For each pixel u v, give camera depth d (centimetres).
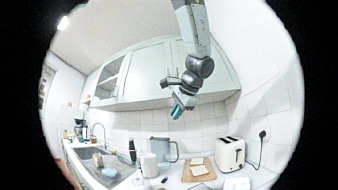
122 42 99.4
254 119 27.9
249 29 16.8
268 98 17.9
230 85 41.4
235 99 48.9
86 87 127.4
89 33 51.0
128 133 73.1
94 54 96.5
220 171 27.1
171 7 57.3
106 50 102.0
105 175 19.6
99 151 53.3
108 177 19.1
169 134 67.2
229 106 58.9
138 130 72.7
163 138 52.9
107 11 36.4
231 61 45.8
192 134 64.0
